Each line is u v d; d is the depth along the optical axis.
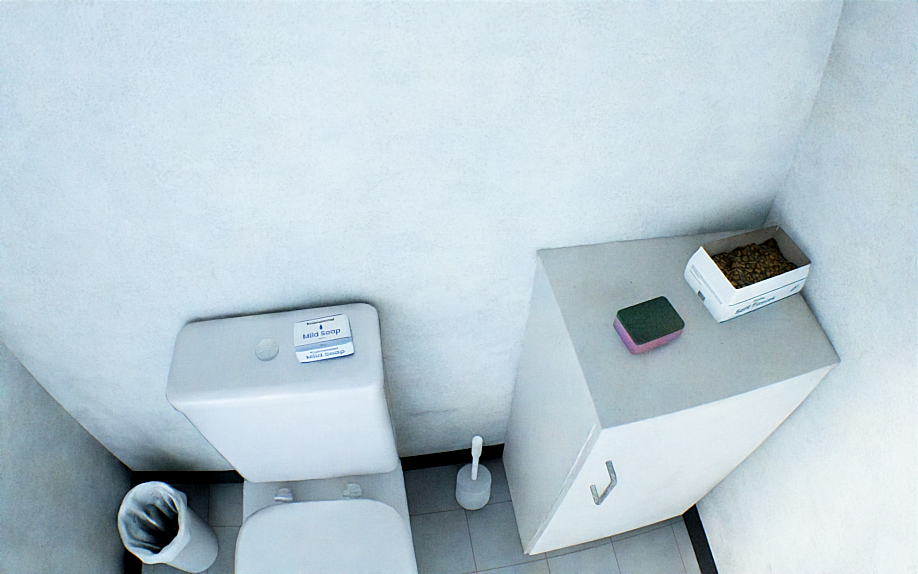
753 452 0.980
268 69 0.551
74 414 1.027
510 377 1.148
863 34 0.516
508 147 0.698
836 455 0.700
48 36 0.422
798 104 0.688
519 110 0.655
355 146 0.658
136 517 1.086
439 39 0.564
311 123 0.619
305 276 0.817
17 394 0.813
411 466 1.436
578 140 0.705
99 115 0.529
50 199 0.595
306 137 0.633
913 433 0.510
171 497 1.098
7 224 0.598
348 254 0.798
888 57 0.480
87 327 0.810
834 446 0.708
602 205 0.805
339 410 0.795
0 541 0.609
